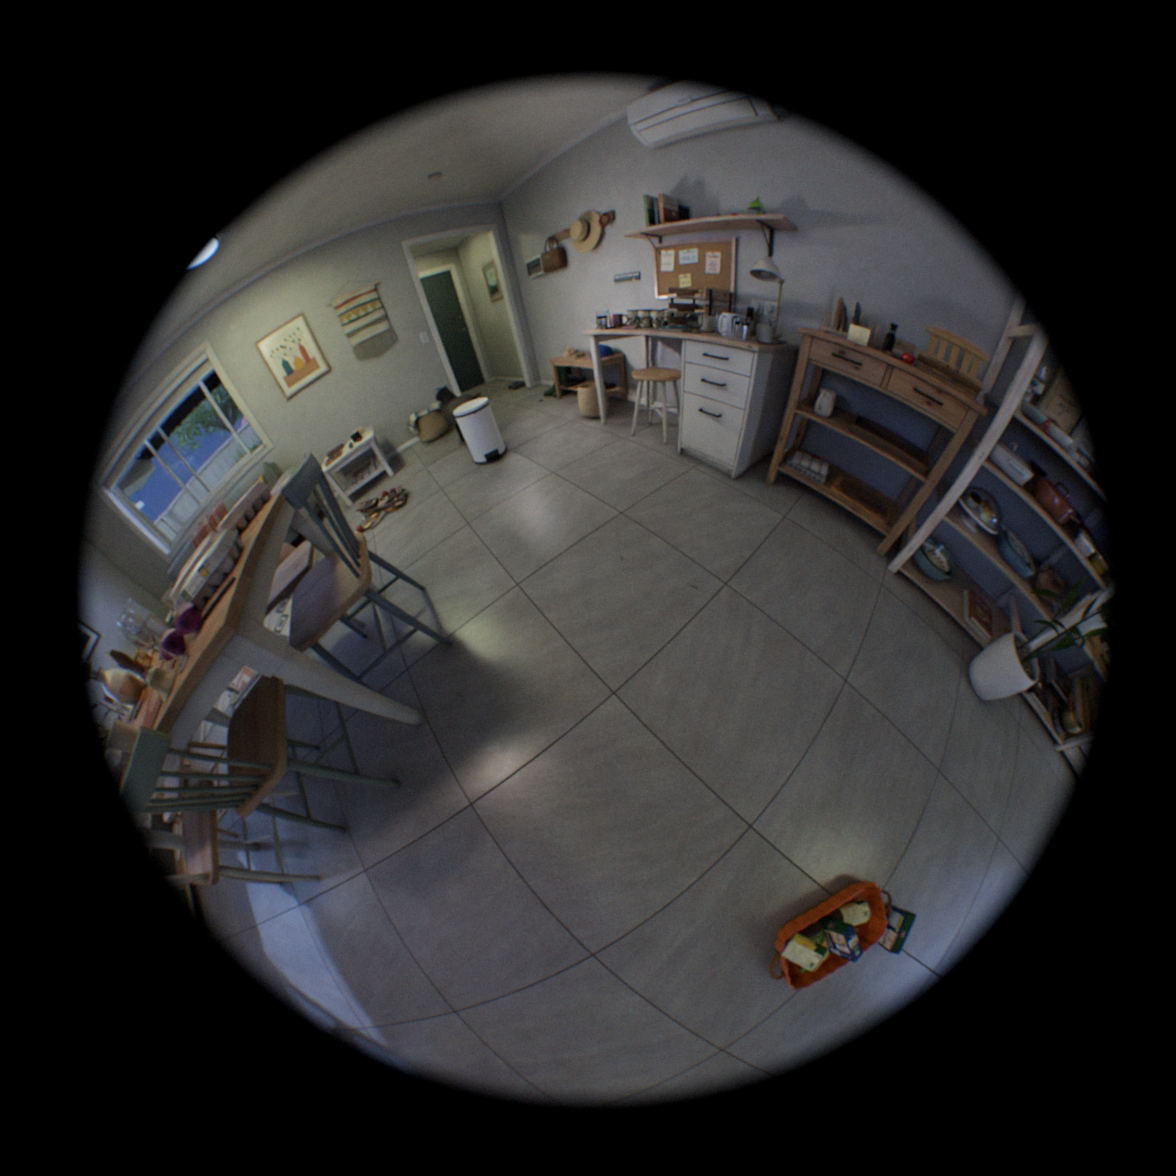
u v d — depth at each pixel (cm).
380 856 54.3
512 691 88.7
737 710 76.0
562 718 82.1
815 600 92.6
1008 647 37.1
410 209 76.6
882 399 79.8
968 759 39.5
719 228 68.0
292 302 77.3
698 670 85.4
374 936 34.2
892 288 38.6
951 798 35.5
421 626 88.2
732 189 45.0
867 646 77.7
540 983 31.5
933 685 61.0
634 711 80.9
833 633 83.7
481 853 58.2
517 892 51.0
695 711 78.2
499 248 153.0
